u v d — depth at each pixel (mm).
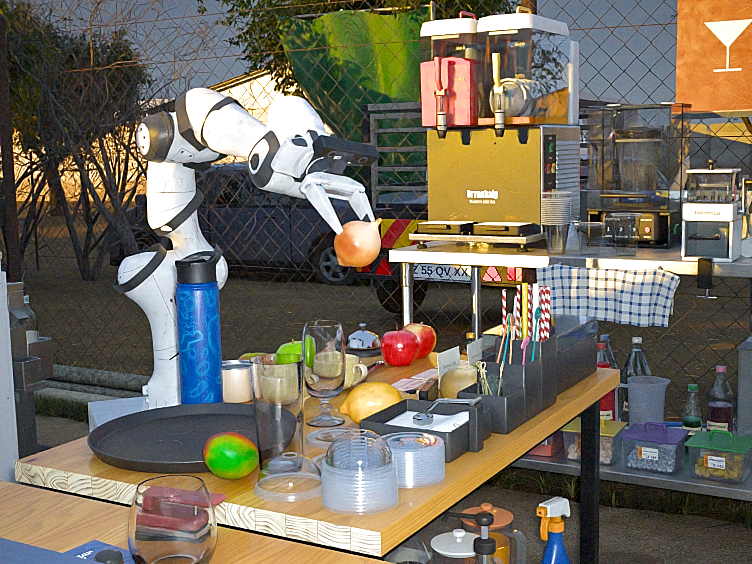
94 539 1199
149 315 2351
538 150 3305
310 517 1255
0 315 2906
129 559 1111
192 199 2330
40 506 1314
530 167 3326
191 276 1719
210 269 1731
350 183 1836
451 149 3458
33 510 1300
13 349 3207
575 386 1893
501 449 1515
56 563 893
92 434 1571
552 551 1978
